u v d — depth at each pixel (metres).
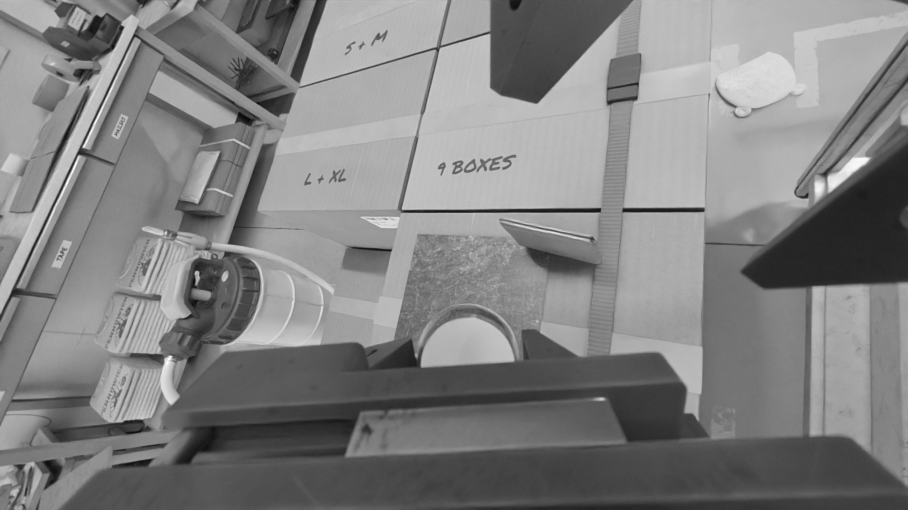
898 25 0.961
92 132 1.423
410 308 0.570
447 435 0.053
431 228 0.599
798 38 1.067
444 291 0.548
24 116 1.753
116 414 1.667
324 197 0.766
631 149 0.473
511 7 0.078
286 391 0.062
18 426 1.786
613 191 0.465
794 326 0.887
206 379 0.068
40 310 1.346
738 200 1.022
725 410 0.904
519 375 0.059
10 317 1.268
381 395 0.058
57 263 1.378
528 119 0.567
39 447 1.366
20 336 1.308
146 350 1.752
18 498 1.564
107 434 2.078
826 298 0.711
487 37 0.666
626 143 0.475
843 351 0.678
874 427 0.624
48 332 1.858
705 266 1.014
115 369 1.774
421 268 0.583
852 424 0.646
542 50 0.082
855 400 0.653
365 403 0.058
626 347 0.409
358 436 0.054
